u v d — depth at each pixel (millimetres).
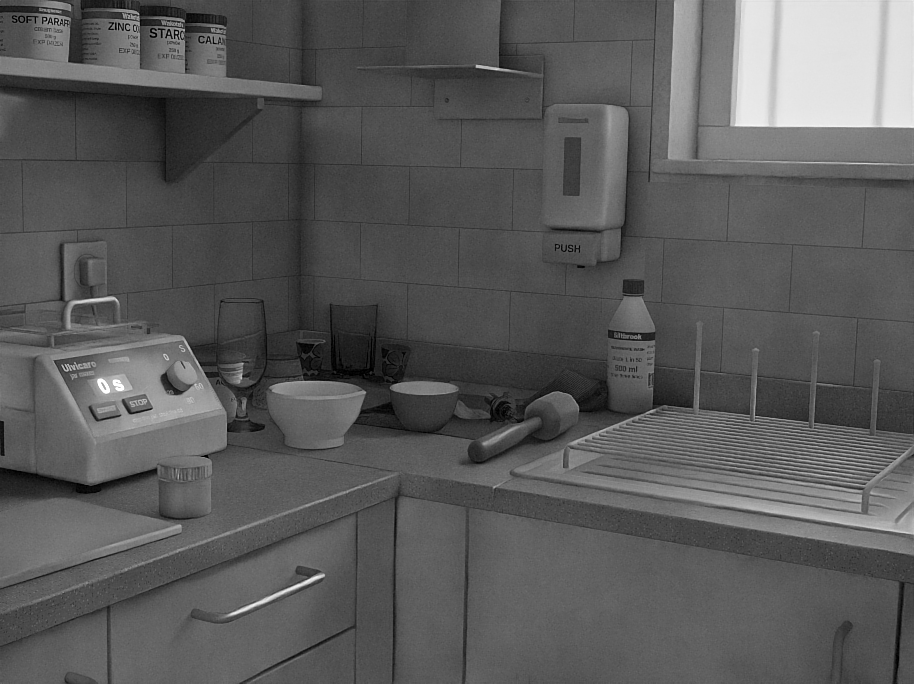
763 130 2078
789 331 1961
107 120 1967
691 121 2109
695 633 1445
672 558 1450
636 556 1471
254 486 1512
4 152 1808
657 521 1433
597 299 2113
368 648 1605
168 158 2075
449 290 2250
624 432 1706
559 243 2025
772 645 1402
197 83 1801
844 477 1501
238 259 2252
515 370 2194
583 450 1616
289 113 2338
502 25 2148
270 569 1423
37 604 1115
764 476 1630
